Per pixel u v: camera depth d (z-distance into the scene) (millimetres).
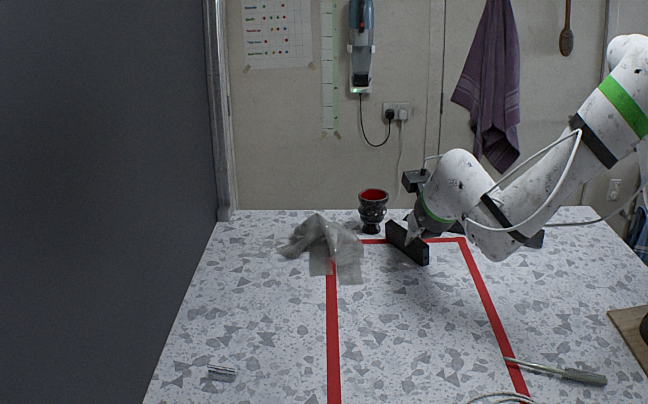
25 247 440
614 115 655
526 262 1141
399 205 2202
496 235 821
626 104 639
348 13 1785
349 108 2023
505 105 1836
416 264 1156
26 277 438
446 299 1021
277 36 1904
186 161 1074
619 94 647
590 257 1141
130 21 715
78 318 551
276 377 816
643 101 621
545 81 1928
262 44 1919
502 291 1035
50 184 498
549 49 1867
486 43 1818
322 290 1066
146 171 824
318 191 2189
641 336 816
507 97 1820
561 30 1826
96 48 603
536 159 2082
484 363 827
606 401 690
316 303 1022
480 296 1023
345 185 2171
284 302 1026
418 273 1120
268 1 1842
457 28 1861
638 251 2076
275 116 2050
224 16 1844
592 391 720
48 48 475
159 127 889
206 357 859
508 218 803
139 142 788
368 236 1289
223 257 1195
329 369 836
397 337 913
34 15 434
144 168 814
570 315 931
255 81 1988
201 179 1205
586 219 1342
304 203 2216
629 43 681
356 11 1738
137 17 743
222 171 1358
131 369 709
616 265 1094
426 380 800
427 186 946
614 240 1214
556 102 1964
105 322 632
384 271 1132
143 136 807
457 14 1836
